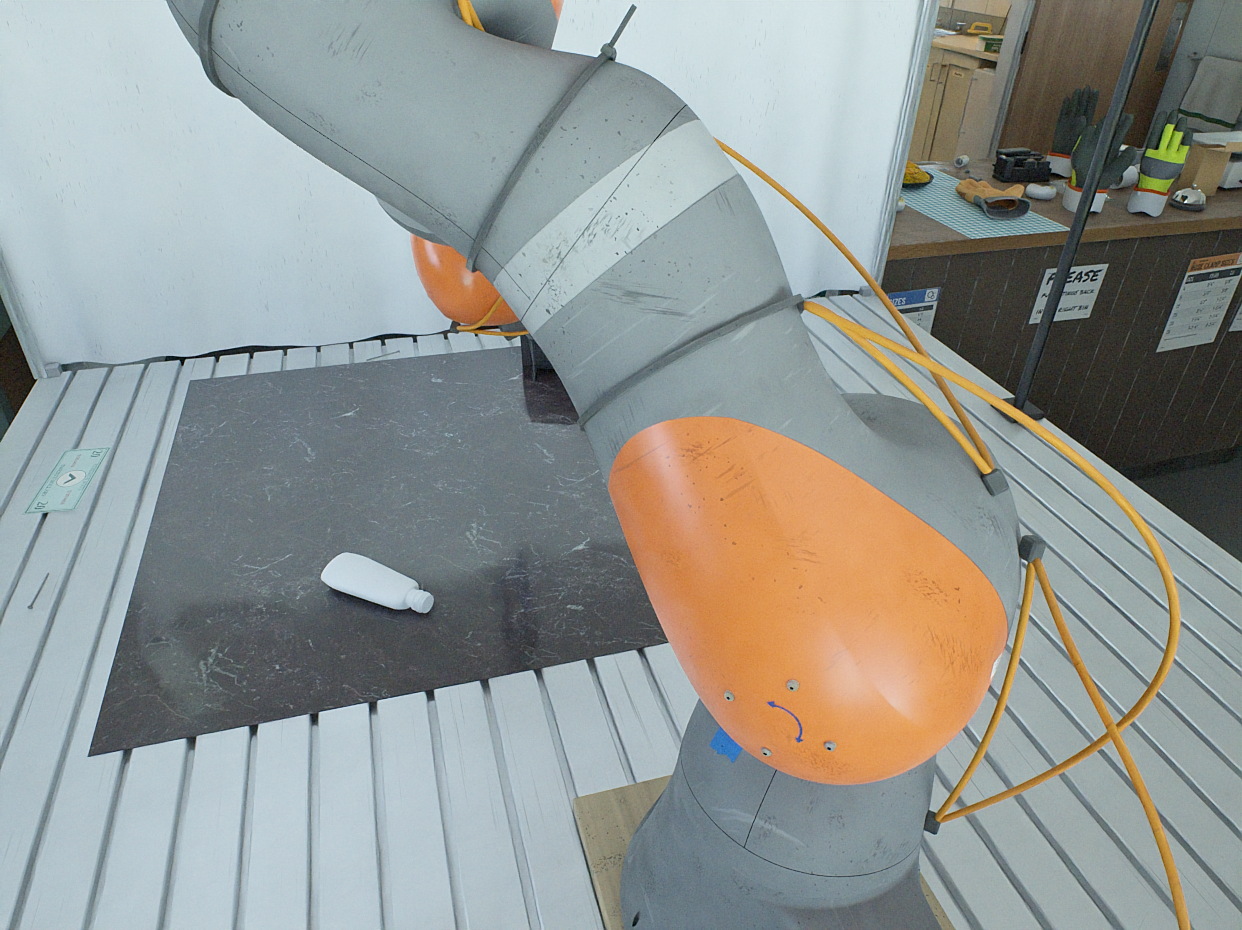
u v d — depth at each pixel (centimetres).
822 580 35.2
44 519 108.9
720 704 39.0
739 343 37.1
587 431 42.5
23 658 87.8
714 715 40.5
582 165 36.8
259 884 68.4
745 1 141.6
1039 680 89.3
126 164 127.4
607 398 39.5
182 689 84.9
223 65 38.1
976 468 41.5
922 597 36.1
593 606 96.6
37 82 119.7
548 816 74.3
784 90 151.4
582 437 127.0
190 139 129.8
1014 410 36.9
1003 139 426.3
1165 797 77.3
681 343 37.4
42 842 72.0
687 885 56.8
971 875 70.6
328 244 142.6
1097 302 221.6
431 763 78.6
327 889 68.2
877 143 162.1
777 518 35.6
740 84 149.2
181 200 134.1
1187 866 71.6
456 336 155.5
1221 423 267.8
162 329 143.3
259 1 35.6
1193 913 68.2
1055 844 73.7
